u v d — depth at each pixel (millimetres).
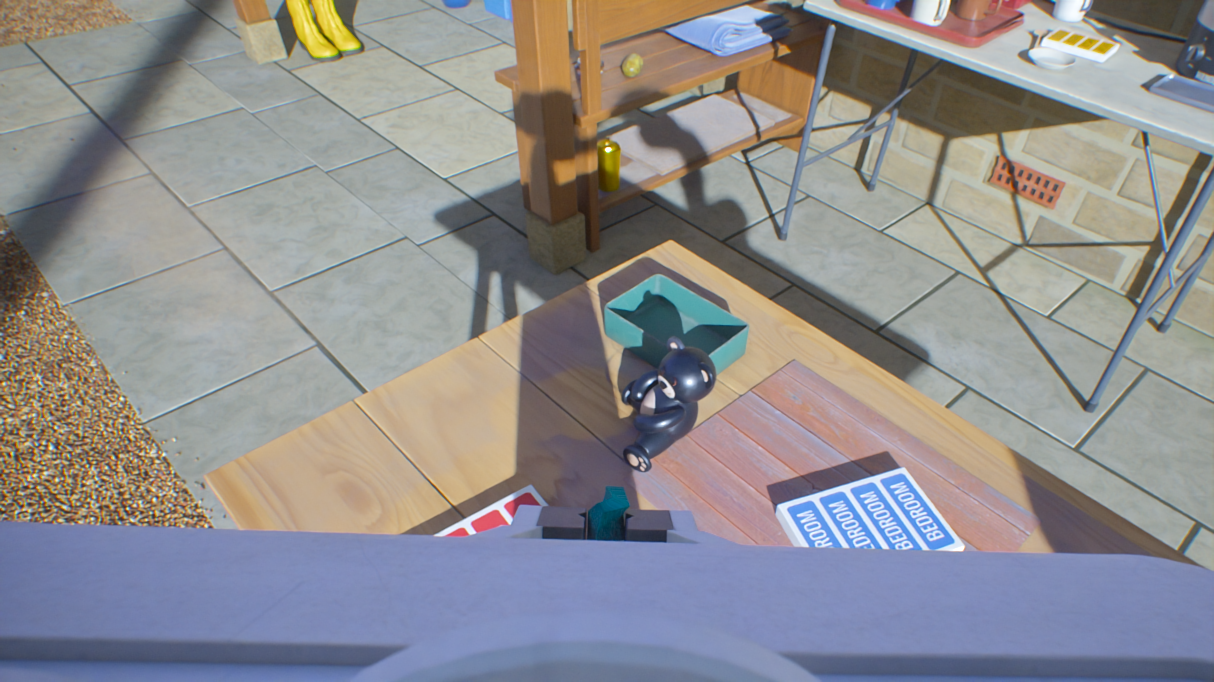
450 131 2902
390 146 2800
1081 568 113
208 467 1724
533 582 97
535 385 865
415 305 2161
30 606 83
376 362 1991
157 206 2462
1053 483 792
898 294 2292
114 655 77
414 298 2183
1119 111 1549
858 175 2794
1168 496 1781
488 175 2684
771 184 2720
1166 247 1869
